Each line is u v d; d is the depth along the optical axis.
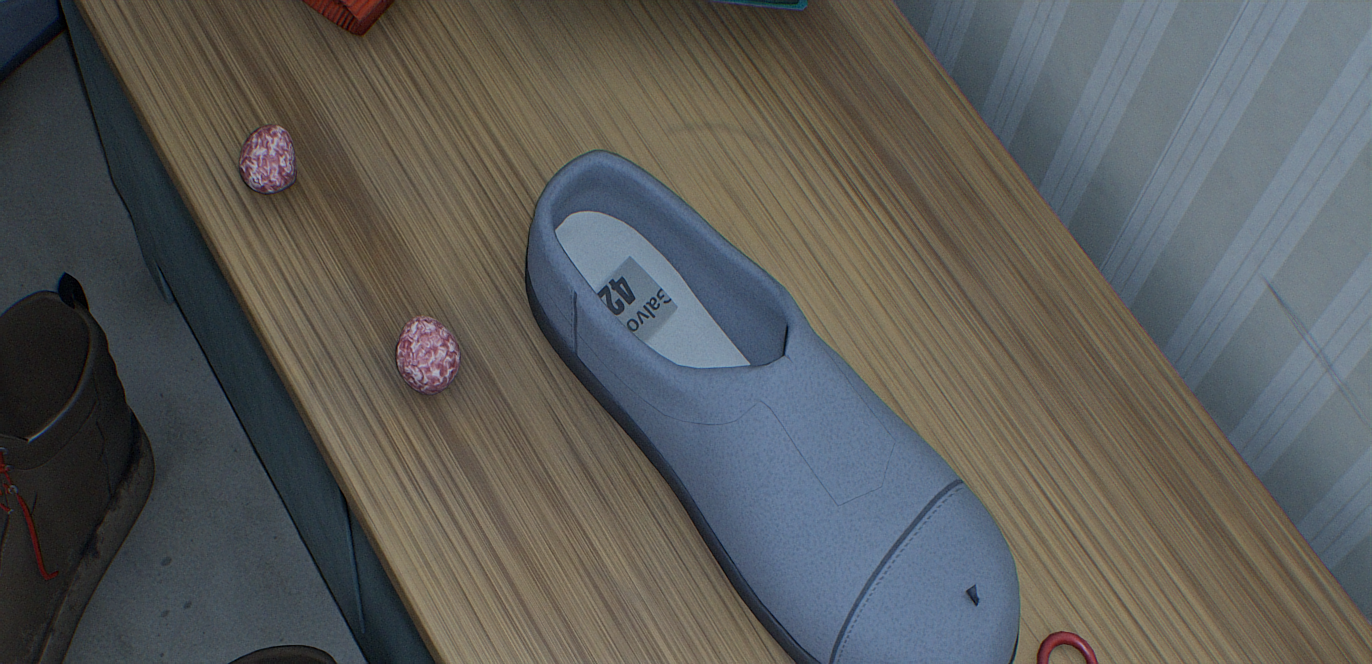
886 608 0.611
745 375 0.611
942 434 0.701
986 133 0.772
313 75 0.745
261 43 0.750
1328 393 0.695
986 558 0.624
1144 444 0.710
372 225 0.715
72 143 1.266
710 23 0.782
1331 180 0.645
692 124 0.756
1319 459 0.717
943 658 0.613
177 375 1.193
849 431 0.619
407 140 0.736
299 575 1.139
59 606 1.076
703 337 0.691
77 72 1.294
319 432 0.672
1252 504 0.703
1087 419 0.712
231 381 1.011
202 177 0.716
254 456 1.172
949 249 0.742
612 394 0.672
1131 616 0.675
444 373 0.671
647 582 0.659
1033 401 0.713
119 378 1.082
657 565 0.662
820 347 0.623
